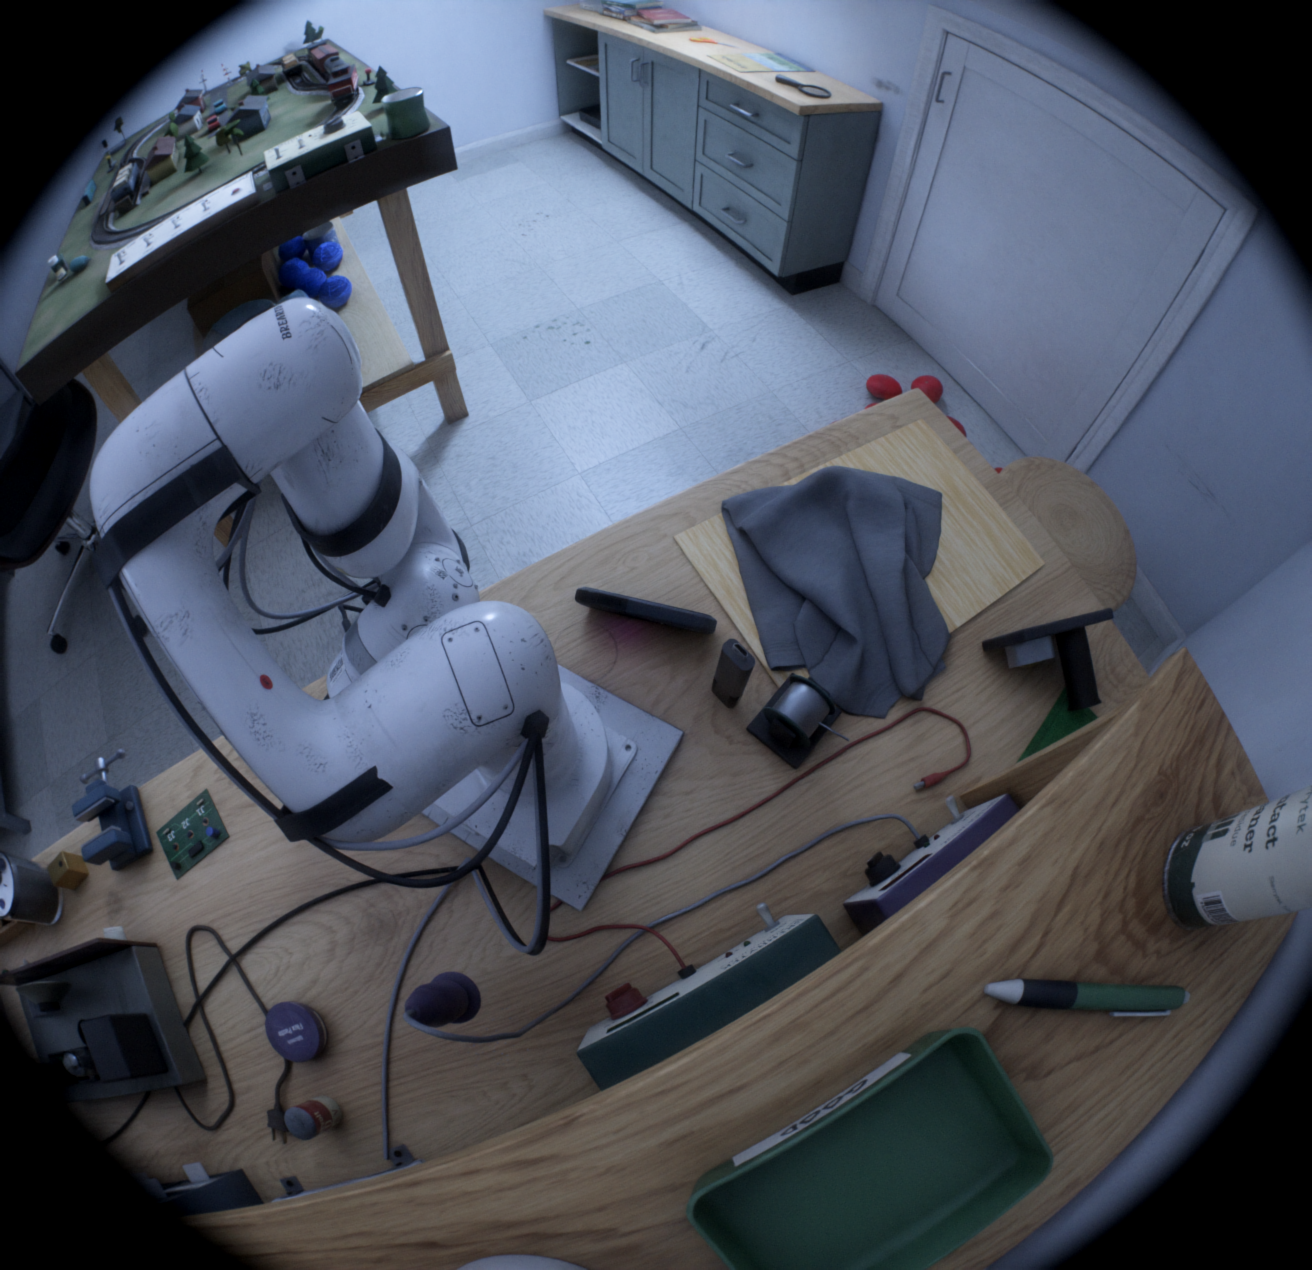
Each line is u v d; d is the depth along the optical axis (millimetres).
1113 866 250
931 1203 187
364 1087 474
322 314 283
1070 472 1032
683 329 1942
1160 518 1385
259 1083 462
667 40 1590
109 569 256
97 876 532
